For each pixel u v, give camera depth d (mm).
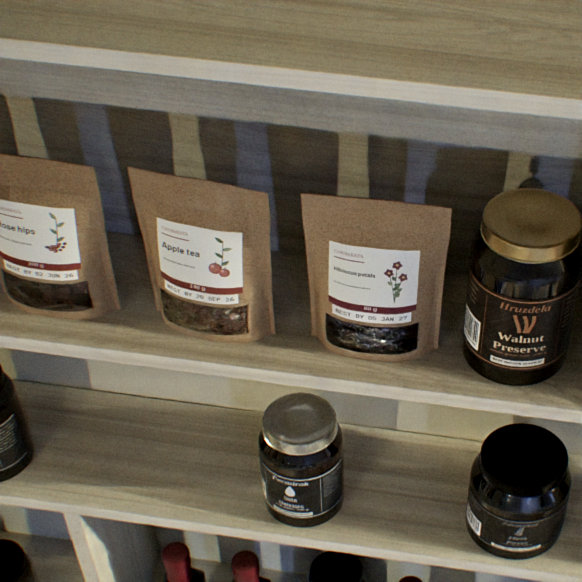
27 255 1079
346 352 1098
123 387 1426
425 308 1066
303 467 1222
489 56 864
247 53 859
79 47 861
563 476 1215
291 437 1210
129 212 1200
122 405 1419
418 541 1295
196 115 1096
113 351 1110
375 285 1038
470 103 845
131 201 1189
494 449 1227
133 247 1208
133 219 1206
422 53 864
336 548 1299
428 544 1292
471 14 903
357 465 1365
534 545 1261
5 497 1327
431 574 1610
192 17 891
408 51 866
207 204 1025
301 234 1186
